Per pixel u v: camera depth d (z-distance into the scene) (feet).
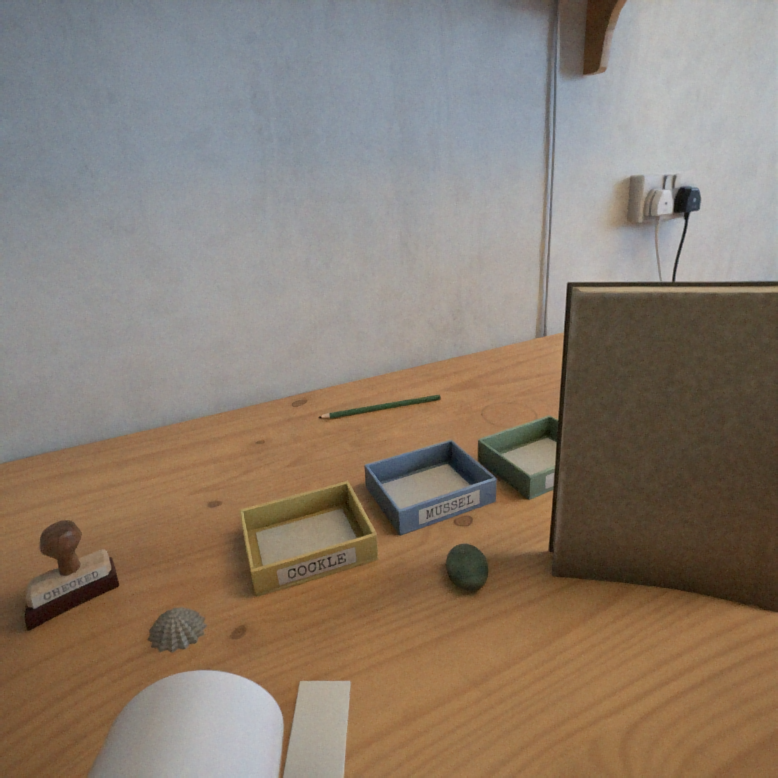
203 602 1.221
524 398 2.158
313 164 2.155
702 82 2.950
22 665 1.120
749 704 0.979
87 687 1.048
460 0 2.219
